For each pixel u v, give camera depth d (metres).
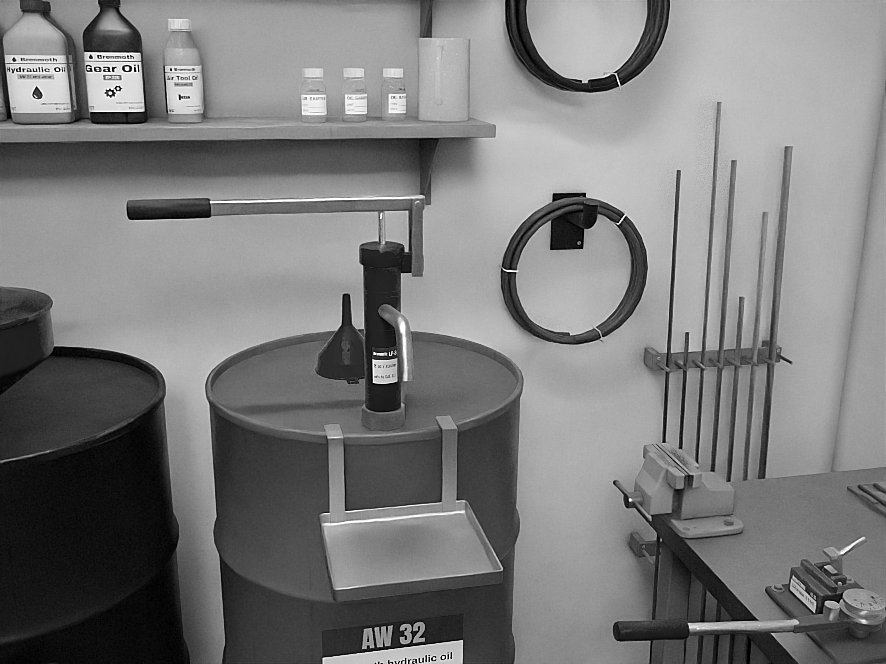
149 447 1.577
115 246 1.930
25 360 1.399
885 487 1.913
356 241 2.038
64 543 1.442
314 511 1.509
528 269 2.145
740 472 2.435
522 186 2.086
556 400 2.256
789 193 2.237
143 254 1.947
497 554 1.668
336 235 2.025
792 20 2.115
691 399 2.339
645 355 2.263
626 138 2.107
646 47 1.958
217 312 2.015
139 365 1.795
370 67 1.941
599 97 2.067
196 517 2.138
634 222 2.170
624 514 2.392
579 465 2.322
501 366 1.837
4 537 1.388
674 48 2.073
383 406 1.514
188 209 1.374
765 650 1.458
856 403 2.379
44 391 1.677
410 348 1.304
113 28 1.662
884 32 2.173
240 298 2.018
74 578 1.467
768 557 1.658
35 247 1.896
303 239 2.012
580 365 2.244
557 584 2.408
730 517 1.770
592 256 2.171
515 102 2.029
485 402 1.649
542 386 2.237
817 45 2.145
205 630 2.224
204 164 1.923
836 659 1.366
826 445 2.471
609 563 2.425
